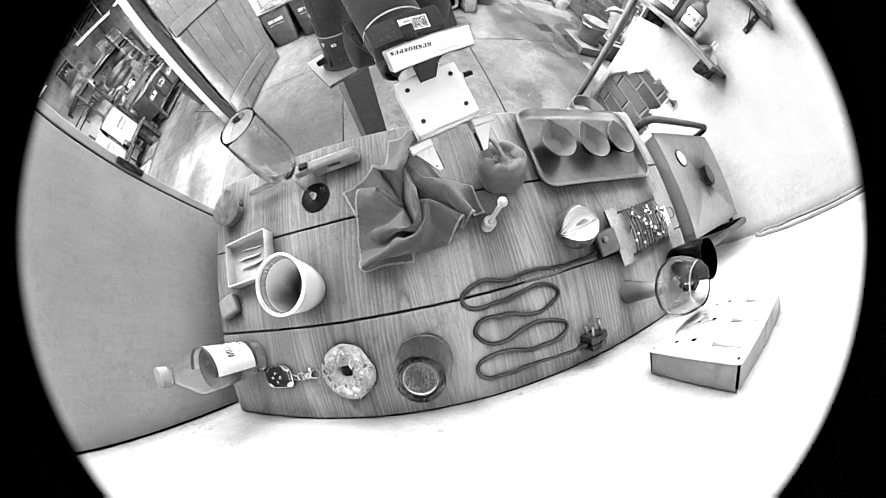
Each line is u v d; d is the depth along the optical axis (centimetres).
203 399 23.5
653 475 6.3
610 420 15.5
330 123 138.5
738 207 46.3
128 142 97.1
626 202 39.2
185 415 17.4
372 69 152.2
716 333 13.3
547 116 43.2
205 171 132.5
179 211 29.9
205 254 36.8
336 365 30.2
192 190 128.5
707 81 42.5
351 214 38.1
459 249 36.8
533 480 11.8
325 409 29.9
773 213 27.9
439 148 41.2
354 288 35.1
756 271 20.2
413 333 33.6
